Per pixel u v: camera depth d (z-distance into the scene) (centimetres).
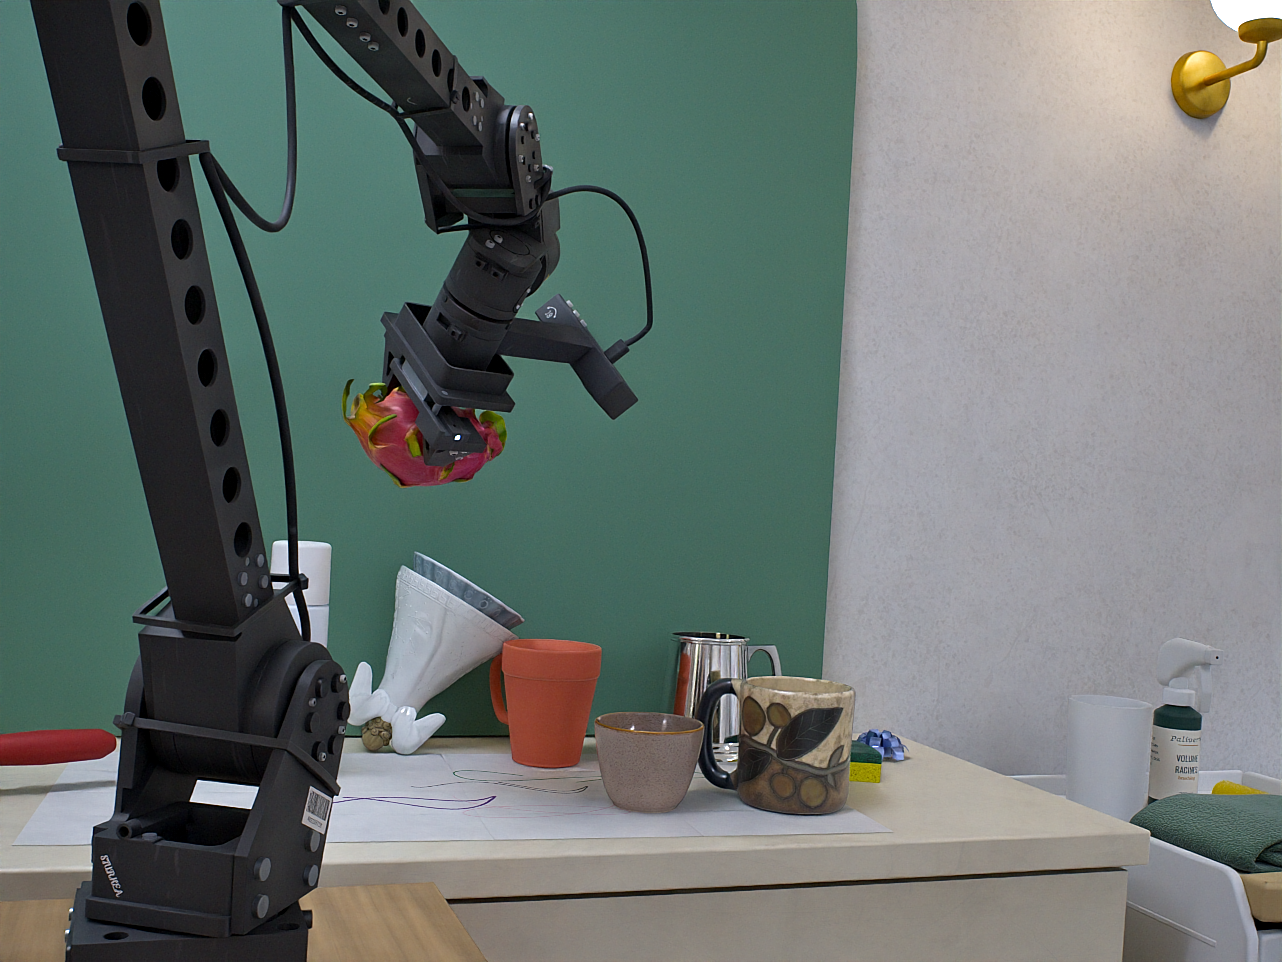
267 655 58.3
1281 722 166.2
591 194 132.7
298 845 57.5
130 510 118.8
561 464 132.1
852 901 98.8
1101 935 106.5
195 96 120.0
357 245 125.1
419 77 73.2
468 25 128.3
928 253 148.0
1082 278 155.0
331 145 124.2
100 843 54.2
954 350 149.3
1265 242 164.1
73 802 94.9
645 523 135.2
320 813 59.5
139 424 52.2
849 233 144.7
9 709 115.6
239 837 55.5
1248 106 163.0
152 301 49.4
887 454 146.6
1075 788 133.0
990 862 101.4
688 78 136.0
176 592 55.9
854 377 145.1
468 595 117.3
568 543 132.5
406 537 127.1
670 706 125.6
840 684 111.2
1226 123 161.8
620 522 134.3
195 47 120.0
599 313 133.2
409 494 127.1
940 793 116.4
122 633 118.7
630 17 133.8
